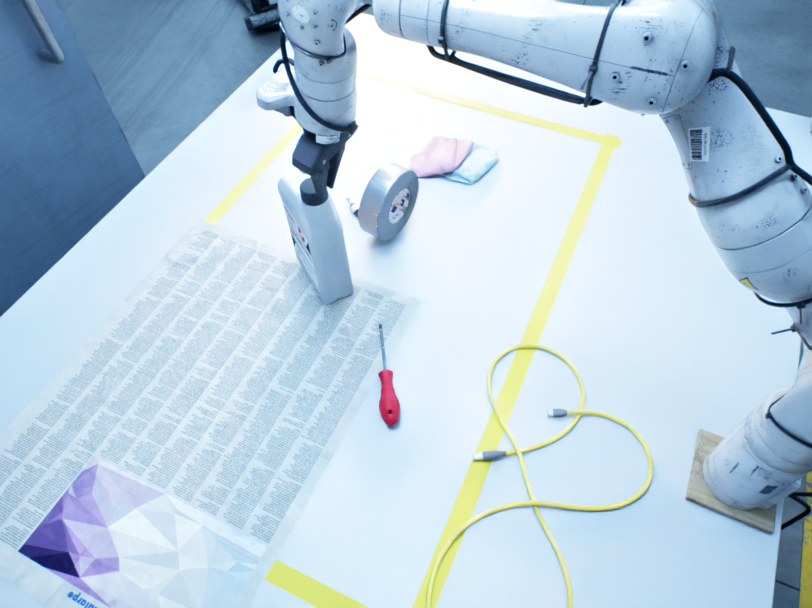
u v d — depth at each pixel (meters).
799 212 0.530
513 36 0.505
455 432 0.932
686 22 0.449
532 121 1.372
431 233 1.177
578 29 0.478
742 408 0.945
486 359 1.007
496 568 0.815
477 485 0.882
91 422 0.956
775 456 0.717
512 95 1.431
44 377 1.007
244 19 3.010
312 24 0.565
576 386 0.974
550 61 0.503
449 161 1.241
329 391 0.978
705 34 0.451
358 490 0.882
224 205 1.236
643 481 0.880
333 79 0.646
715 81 0.529
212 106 2.710
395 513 0.862
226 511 0.868
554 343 1.023
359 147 1.333
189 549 0.839
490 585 0.803
